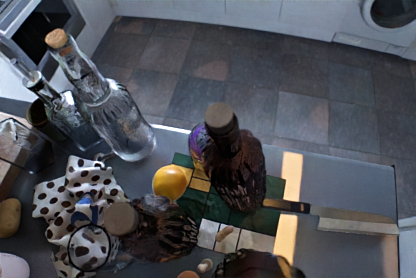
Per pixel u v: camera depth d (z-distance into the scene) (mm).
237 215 470
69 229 400
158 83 1722
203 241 450
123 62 1814
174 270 428
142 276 422
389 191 484
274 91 1683
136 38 1922
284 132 1549
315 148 1500
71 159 439
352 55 1831
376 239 443
